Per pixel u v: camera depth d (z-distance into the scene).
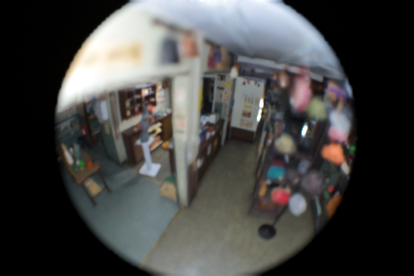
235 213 2.442
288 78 1.493
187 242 1.836
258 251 1.652
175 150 2.019
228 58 2.987
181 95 1.640
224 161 3.971
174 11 0.791
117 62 0.632
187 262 1.489
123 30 0.577
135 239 1.694
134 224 1.965
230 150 4.501
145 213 2.243
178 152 2.016
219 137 4.159
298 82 0.824
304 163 3.337
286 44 1.346
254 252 1.644
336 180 2.349
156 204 2.486
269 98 4.526
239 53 3.407
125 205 2.296
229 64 3.031
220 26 1.192
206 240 1.899
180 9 0.758
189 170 2.201
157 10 0.712
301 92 0.783
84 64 0.436
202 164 3.078
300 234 1.789
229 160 4.025
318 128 2.873
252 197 2.652
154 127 4.003
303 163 3.369
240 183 3.212
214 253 1.672
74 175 1.754
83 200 2.026
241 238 1.929
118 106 2.925
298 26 0.683
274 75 2.714
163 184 2.724
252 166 3.815
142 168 3.373
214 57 1.823
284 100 8.532
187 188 2.281
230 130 4.878
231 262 1.507
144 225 2.000
